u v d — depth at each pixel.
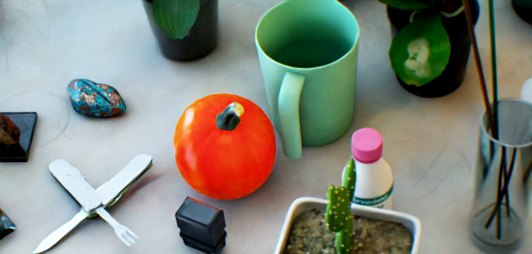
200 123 1.285
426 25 1.317
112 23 1.578
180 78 1.488
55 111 1.486
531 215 1.259
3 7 1.638
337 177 1.341
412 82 1.238
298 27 1.371
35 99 1.506
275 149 1.310
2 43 1.588
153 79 1.495
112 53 1.539
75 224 1.347
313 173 1.351
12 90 1.524
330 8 1.342
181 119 1.308
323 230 1.146
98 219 1.358
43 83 1.523
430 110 1.385
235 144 1.267
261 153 1.278
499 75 1.403
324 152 1.369
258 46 1.299
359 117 1.396
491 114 1.071
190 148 1.281
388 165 1.219
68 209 1.375
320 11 1.352
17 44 1.582
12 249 1.349
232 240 1.306
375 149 1.167
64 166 1.406
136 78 1.501
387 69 1.440
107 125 1.455
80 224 1.357
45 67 1.542
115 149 1.426
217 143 1.269
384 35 1.481
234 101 1.302
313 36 1.380
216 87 1.468
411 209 1.293
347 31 1.336
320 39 1.380
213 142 1.271
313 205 1.168
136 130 1.441
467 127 1.358
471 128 1.356
